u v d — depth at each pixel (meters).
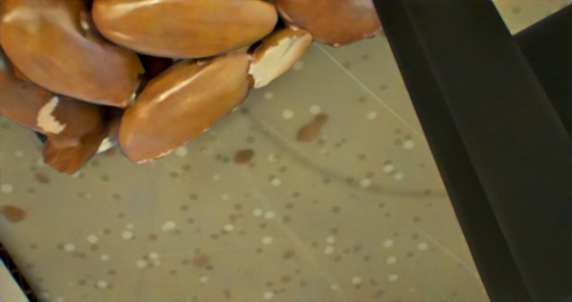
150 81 0.127
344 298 0.175
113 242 0.160
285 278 0.170
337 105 0.151
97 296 0.167
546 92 0.063
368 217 0.165
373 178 0.160
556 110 0.062
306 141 0.154
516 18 0.146
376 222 0.166
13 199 0.153
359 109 0.152
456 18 0.060
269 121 0.151
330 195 0.161
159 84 0.125
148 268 0.165
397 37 0.064
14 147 0.147
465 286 0.178
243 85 0.128
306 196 0.160
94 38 0.120
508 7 0.144
